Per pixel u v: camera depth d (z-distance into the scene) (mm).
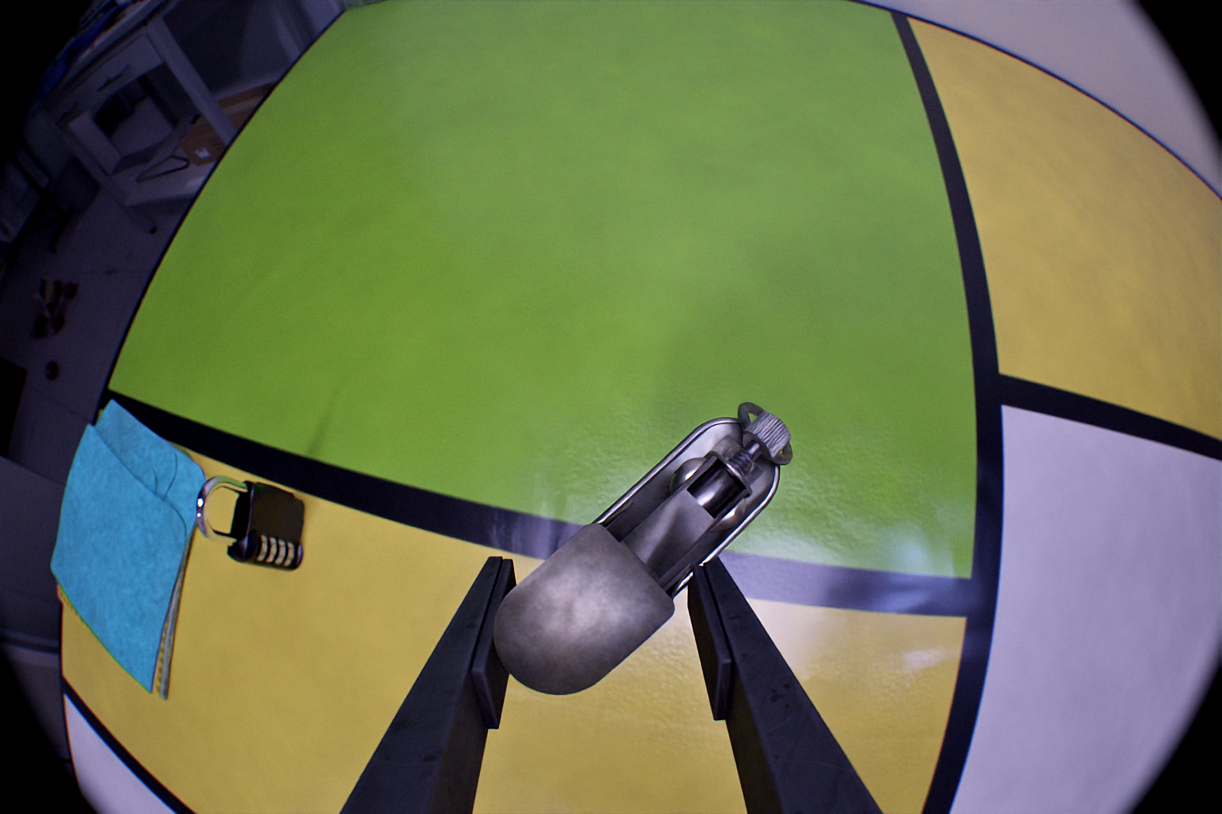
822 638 226
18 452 1215
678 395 274
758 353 279
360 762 215
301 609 246
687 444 101
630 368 281
